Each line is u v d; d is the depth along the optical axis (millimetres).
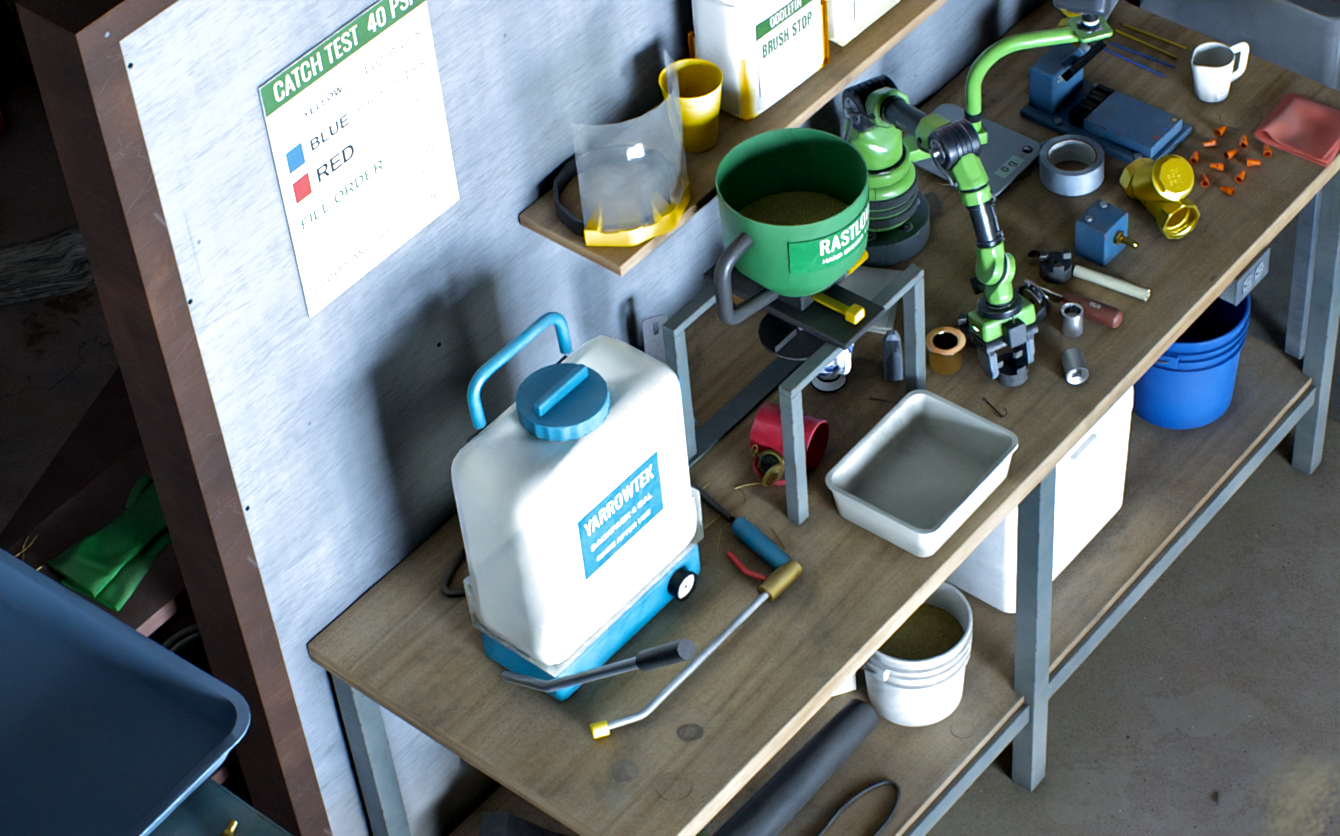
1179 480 5122
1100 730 5053
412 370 4062
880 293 4170
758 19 4098
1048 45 4532
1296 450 5439
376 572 4210
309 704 4217
